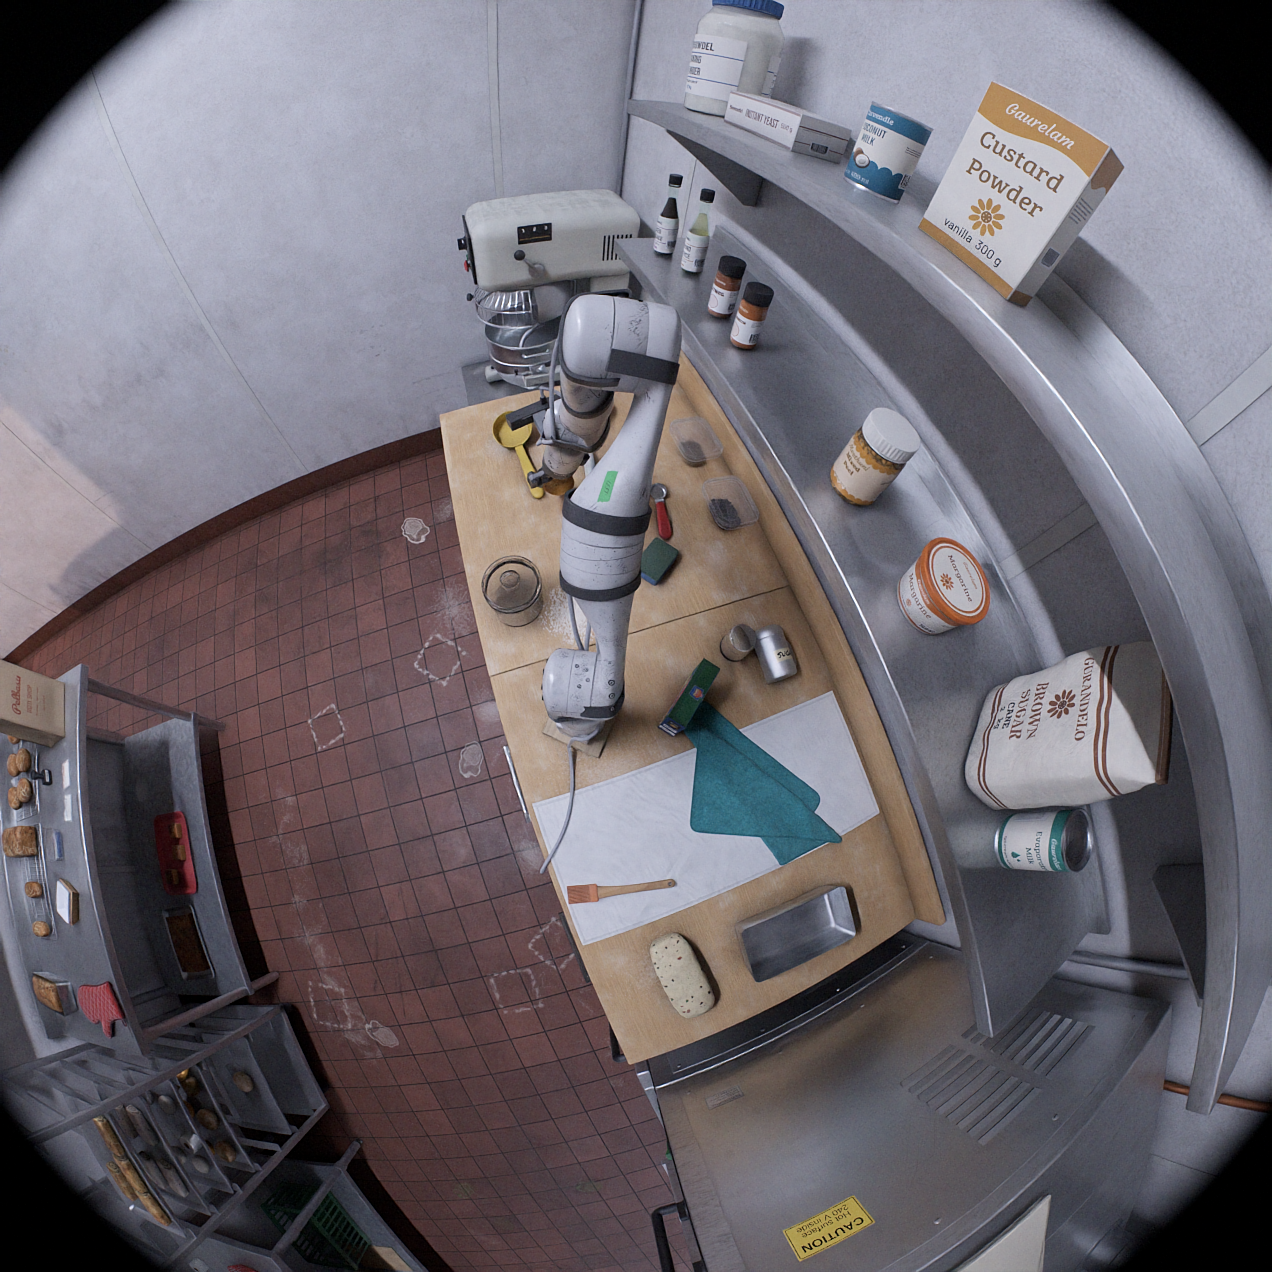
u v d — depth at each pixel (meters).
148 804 1.154
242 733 1.555
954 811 0.435
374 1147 0.971
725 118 0.396
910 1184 0.215
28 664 1.320
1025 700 0.402
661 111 0.410
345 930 1.364
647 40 0.549
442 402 1.880
